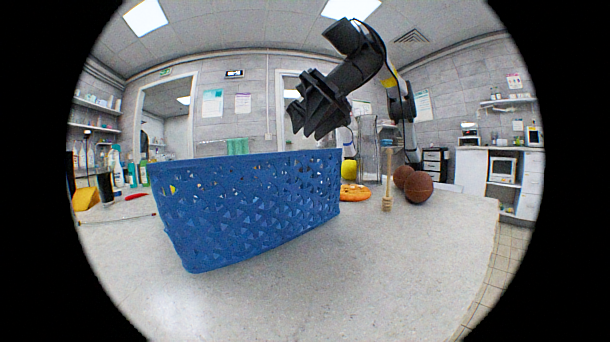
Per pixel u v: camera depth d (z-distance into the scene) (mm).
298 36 1580
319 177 198
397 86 314
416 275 75
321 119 232
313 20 1273
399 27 1145
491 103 653
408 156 479
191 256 89
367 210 236
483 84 733
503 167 575
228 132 1684
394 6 810
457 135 1398
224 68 1598
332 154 214
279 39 1609
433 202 204
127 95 996
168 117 3693
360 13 1067
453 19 504
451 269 58
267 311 64
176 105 3007
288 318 59
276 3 944
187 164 92
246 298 75
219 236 110
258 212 139
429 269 74
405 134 425
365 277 93
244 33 1351
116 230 75
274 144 1874
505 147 457
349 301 71
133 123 1131
